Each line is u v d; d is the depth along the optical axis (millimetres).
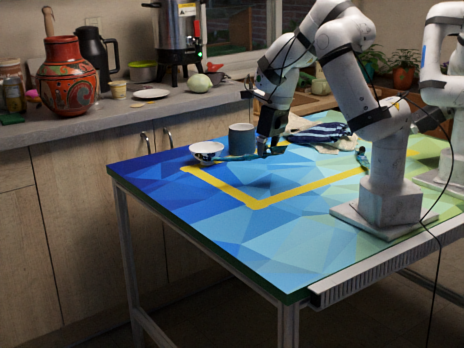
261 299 2258
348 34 1074
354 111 1073
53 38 1690
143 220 1962
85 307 1926
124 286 2003
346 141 1732
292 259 1095
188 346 1994
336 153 1687
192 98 1903
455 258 2507
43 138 1601
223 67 2668
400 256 1116
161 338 1716
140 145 1856
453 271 2403
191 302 2258
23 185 1649
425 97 1344
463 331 2014
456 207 1295
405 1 2859
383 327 2054
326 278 1029
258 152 1427
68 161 1714
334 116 2112
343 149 1705
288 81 1318
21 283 1746
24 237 1703
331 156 1674
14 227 1673
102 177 1805
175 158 1713
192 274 2280
